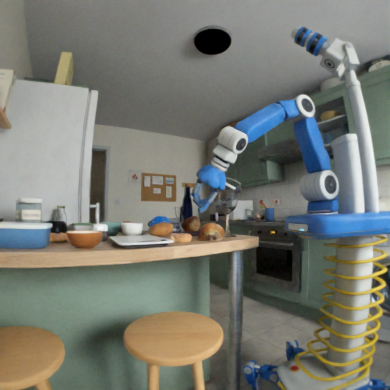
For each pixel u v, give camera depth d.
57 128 1.116
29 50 1.437
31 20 1.132
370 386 0.564
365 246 0.650
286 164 2.684
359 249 0.699
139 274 0.942
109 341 0.829
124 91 2.354
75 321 0.771
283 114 0.737
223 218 3.090
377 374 0.826
